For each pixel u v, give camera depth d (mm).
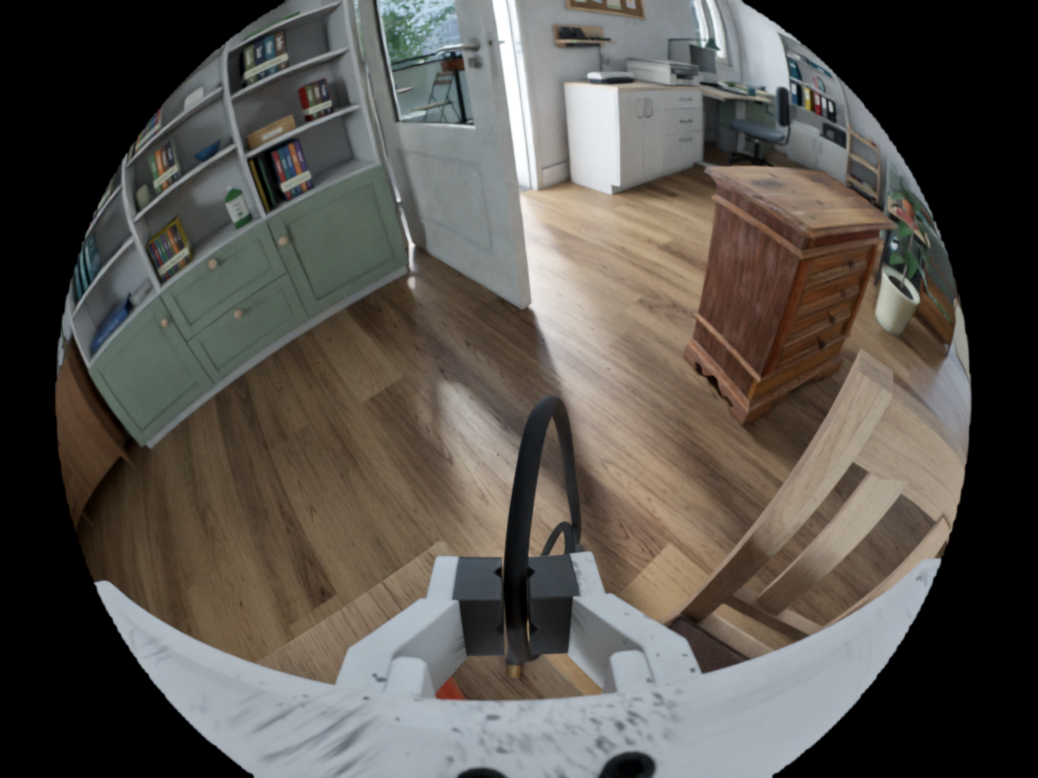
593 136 2170
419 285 1886
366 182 1500
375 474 1231
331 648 235
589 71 2127
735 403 1186
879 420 201
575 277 1786
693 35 2315
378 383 1488
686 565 941
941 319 1181
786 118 2084
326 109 1237
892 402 185
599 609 69
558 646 78
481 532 1077
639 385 1346
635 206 2249
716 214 991
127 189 757
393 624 65
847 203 782
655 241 1952
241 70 892
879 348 1322
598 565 980
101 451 1067
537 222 2187
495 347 1540
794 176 883
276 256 1424
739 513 1006
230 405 1523
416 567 276
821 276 846
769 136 2228
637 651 57
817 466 254
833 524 274
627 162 2201
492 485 1169
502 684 216
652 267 1794
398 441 1305
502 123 1097
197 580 994
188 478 1283
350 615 253
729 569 384
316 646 236
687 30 2241
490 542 1056
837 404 233
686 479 1102
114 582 910
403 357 1565
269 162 1310
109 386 1073
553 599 74
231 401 1539
